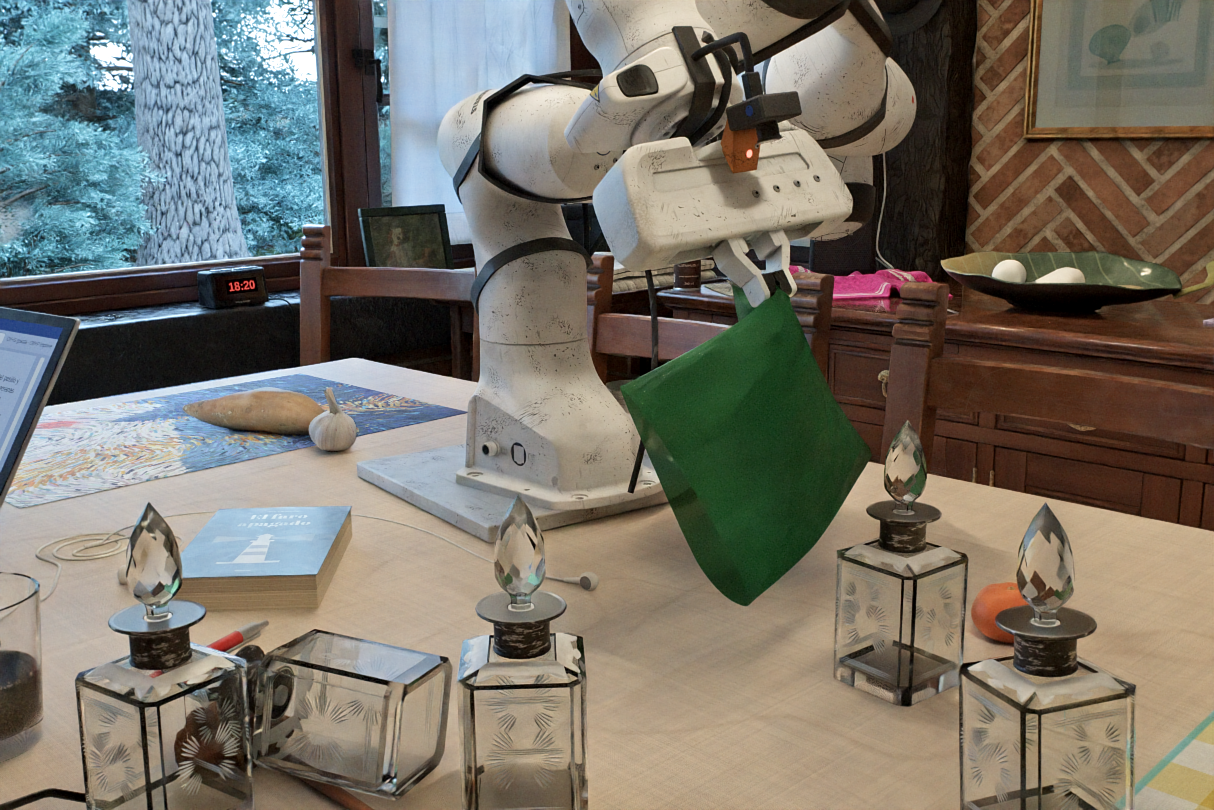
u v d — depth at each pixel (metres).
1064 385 1.325
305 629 0.924
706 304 2.488
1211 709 0.783
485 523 1.116
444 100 3.247
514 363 1.218
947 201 2.759
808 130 1.138
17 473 1.357
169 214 10.722
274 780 0.708
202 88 10.607
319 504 1.236
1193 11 2.410
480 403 1.239
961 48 2.710
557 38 3.502
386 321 3.014
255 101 13.191
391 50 3.072
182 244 10.762
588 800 0.683
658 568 1.045
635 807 0.676
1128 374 1.941
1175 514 1.926
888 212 2.825
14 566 1.066
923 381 1.403
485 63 3.281
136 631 0.616
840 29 1.009
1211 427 1.212
